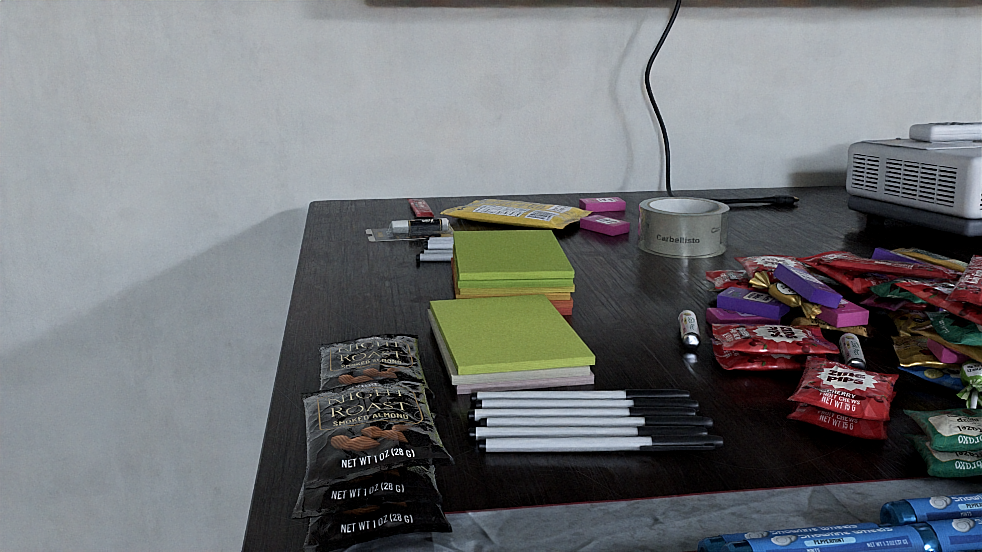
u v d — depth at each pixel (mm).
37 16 1221
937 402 654
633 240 1089
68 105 1257
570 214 1169
